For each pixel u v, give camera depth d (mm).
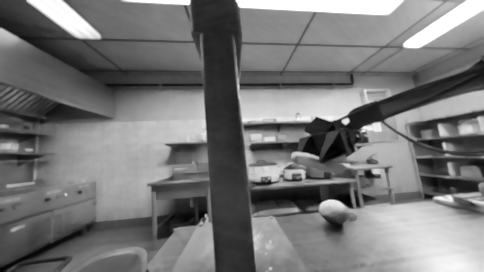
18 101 1767
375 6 1369
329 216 413
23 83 1258
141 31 1556
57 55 1825
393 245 320
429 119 2333
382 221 427
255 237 362
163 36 1634
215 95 239
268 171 1836
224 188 223
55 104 2073
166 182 1553
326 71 2545
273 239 349
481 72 244
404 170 2595
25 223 1345
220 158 228
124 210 2073
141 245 1598
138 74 2318
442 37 1893
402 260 277
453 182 2439
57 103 2082
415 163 2568
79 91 1719
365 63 2373
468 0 1403
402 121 2716
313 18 1519
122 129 2205
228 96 241
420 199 2495
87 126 2161
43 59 1408
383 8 1393
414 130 2718
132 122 2232
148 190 2137
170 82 2368
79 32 1463
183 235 412
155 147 2221
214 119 234
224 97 241
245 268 212
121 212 2066
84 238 1819
